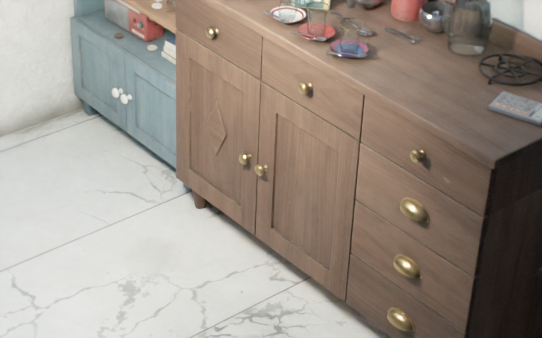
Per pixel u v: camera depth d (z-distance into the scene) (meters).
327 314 3.678
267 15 3.449
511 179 2.976
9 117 4.418
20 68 4.352
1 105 4.370
